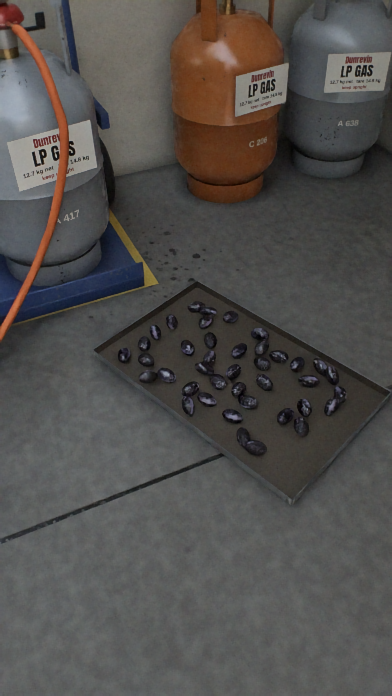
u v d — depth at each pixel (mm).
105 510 946
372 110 1599
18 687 755
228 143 1496
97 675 765
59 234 1206
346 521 924
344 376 1154
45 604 835
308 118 1629
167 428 1068
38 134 1050
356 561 875
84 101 1108
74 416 1092
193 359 1196
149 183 1754
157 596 841
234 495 963
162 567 874
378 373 1161
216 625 810
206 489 972
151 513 941
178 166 1833
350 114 1584
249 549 892
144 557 886
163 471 999
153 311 1290
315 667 768
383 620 810
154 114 1714
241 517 933
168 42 1593
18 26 964
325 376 1154
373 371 1165
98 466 1009
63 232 1208
